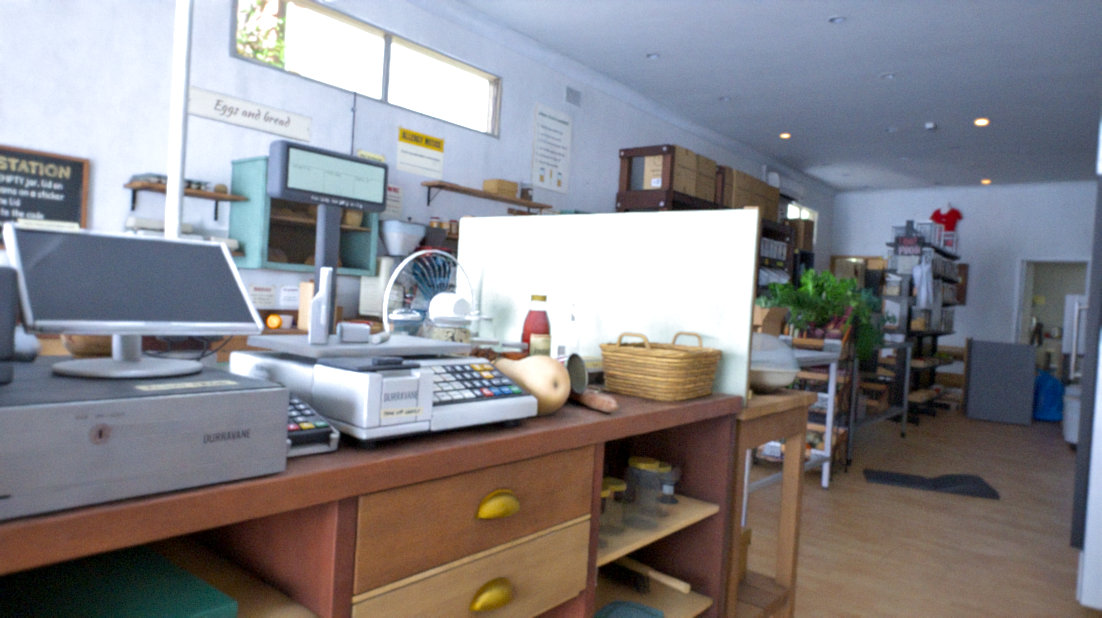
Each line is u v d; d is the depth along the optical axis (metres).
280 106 4.098
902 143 8.267
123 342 0.894
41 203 3.208
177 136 1.231
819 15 4.830
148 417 0.728
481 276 2.570
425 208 4.995
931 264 7.338
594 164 6.548
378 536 0.970
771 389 2.276
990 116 6.956
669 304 2.067
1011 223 10.389
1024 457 5.923
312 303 1.157
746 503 3.533
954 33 4.991
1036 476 5.212
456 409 1.113
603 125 6.623
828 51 5.489
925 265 7.193
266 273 4.092
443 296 2.318
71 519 0.669
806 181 10.859
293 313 4.221
